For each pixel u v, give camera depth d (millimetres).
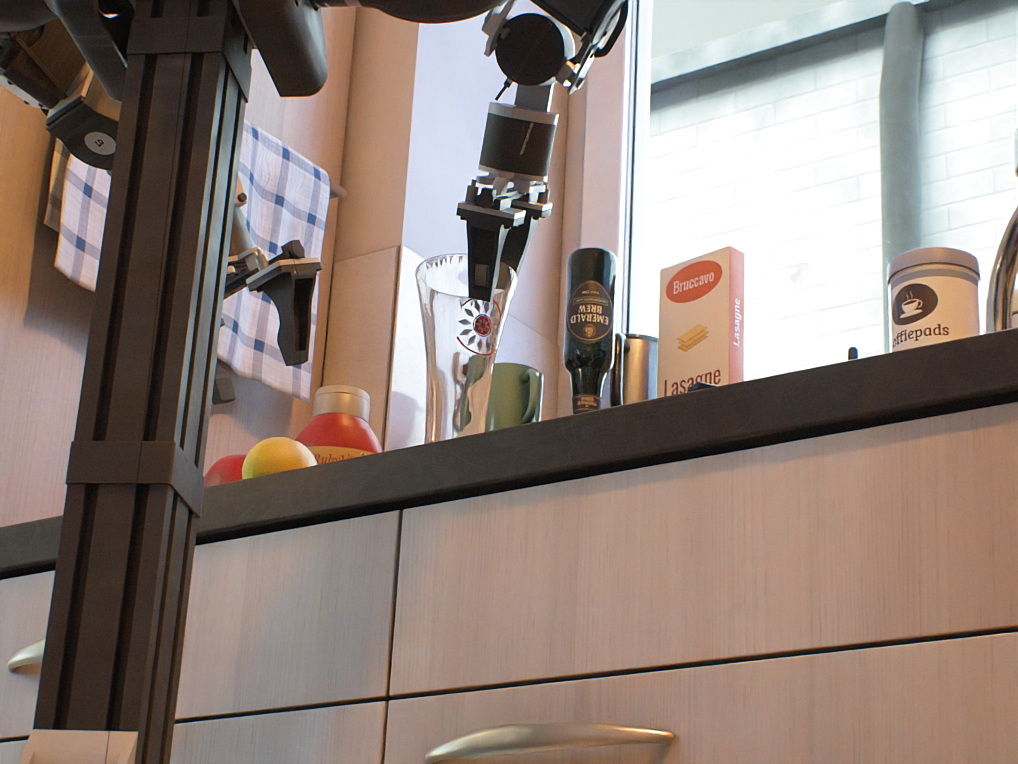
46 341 1987
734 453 1275
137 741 1059
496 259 1529
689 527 1276
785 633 1209
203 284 1180
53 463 1967
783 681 1199
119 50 1326
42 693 1076
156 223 1178
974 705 1123
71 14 1217
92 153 1583
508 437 1381
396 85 2458
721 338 2207
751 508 1254
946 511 1175
